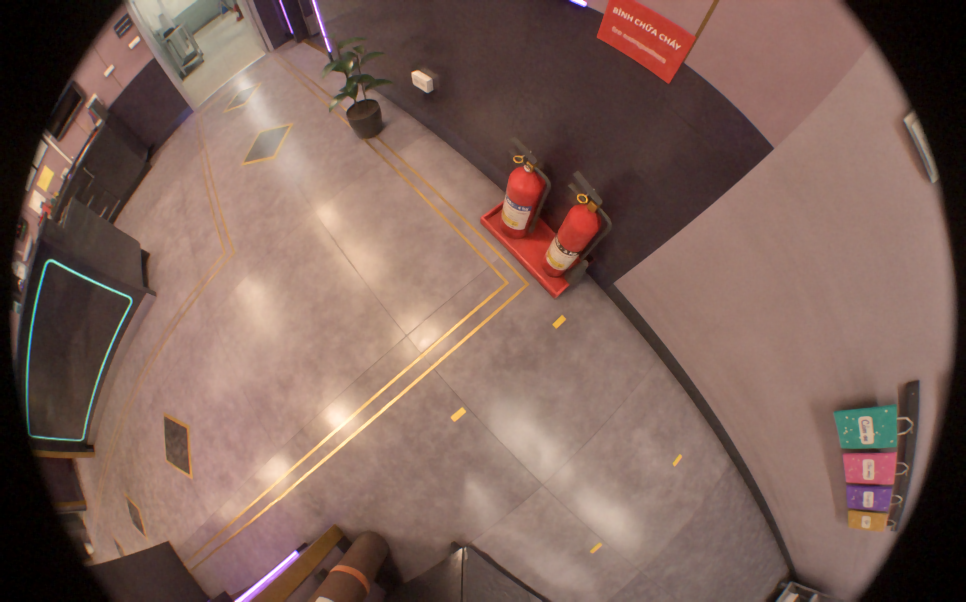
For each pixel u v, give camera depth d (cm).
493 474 104.0
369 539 87.3
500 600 63.2
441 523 97.7
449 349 114.9
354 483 99.6
